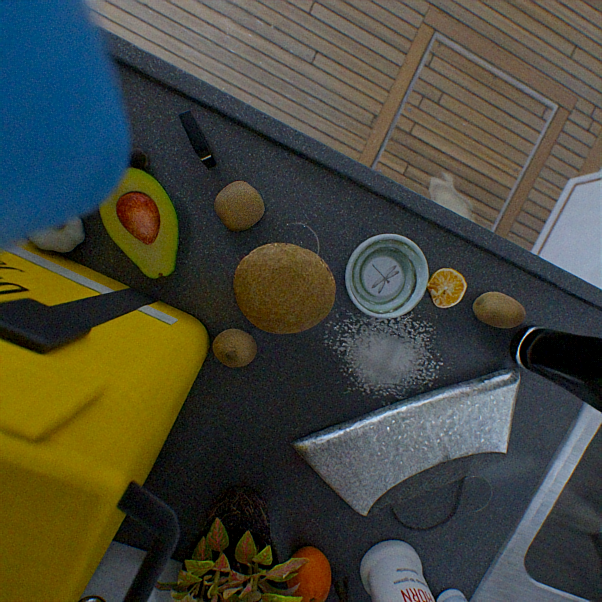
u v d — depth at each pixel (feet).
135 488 0.580
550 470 1.406
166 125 1.102
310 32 3.846
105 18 3.655
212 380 1.240
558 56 4.117
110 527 0.658
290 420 1.289
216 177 1.139
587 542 2.103
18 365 0.455
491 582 1.462
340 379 1.282
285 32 3.824
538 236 4.431
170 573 1.271
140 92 1.082
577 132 4.274
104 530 0.561
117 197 0.994
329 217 1.190
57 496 0.357
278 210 1.172
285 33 3.826
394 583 1.239
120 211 0.963
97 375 0.566
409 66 3.989
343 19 3.855
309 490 1.339
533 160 4.278
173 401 0.755
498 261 1.266
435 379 1.315
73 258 1.138
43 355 0.546
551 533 2.003
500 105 4.144
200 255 1.171
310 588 1.214
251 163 1.142
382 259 1.199
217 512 1.169
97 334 0.705
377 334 1.268
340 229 1.199
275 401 1.272
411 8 3.899
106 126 0.171
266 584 1.047
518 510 1.436
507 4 3.981
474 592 1.479
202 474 1.290
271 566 1.087
